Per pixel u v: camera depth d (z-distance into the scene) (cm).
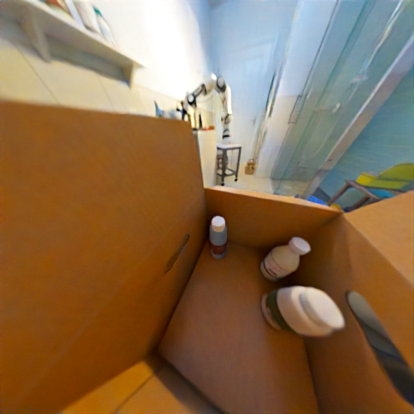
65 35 49.9
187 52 131.2
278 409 16.5
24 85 46.6
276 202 23.8
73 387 9.1
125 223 11.0
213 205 32.7
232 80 195.7
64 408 8.8
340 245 19.0
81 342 9.0
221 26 163.2
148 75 94.1
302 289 16.3
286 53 128.9
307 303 13.7
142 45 85.3
